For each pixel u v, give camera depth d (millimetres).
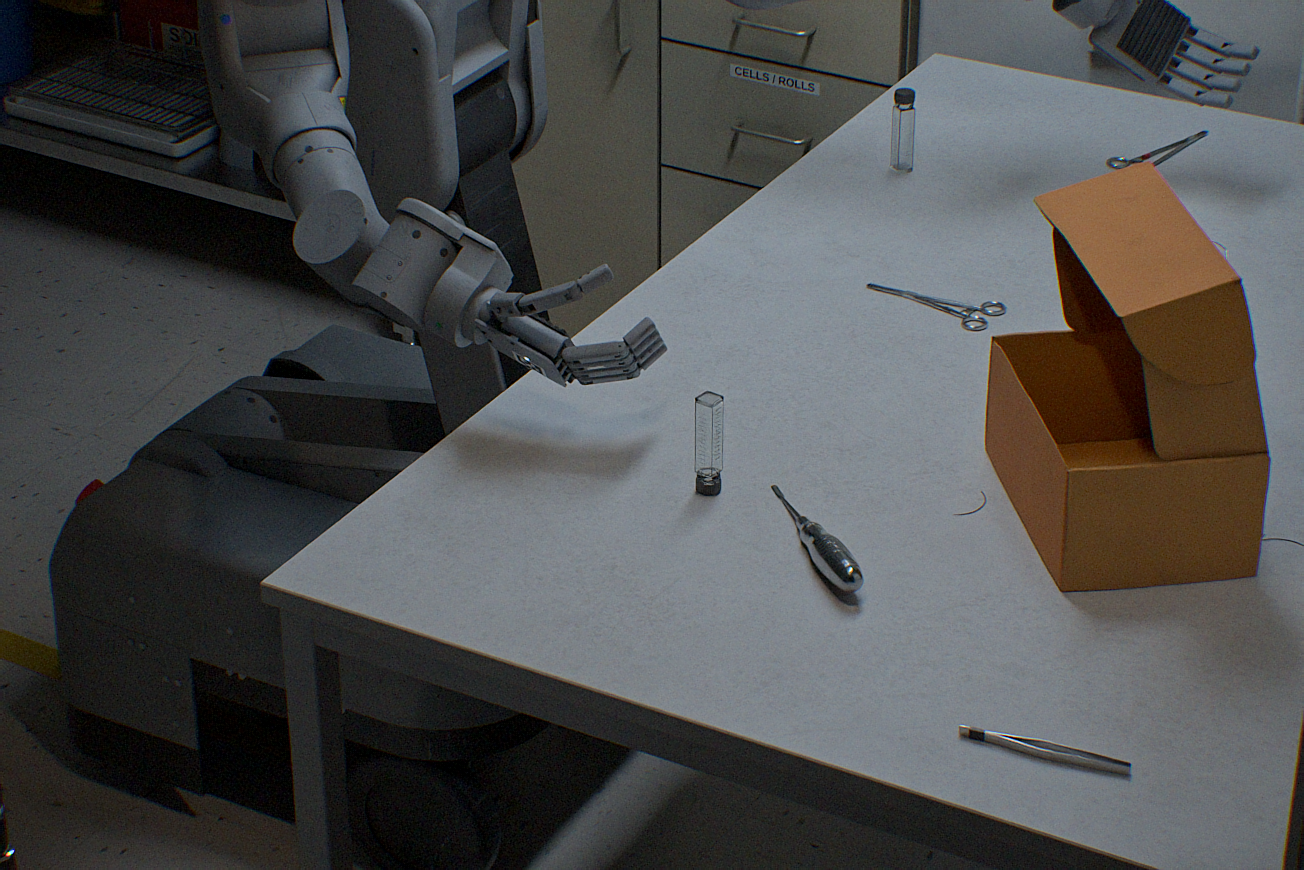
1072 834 1982
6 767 3240
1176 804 2013
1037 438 2294
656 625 2220
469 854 2963
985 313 2698
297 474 3055
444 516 2368
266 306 4285
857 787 2052
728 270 2786
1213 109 3148
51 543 3676
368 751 2984
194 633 3003
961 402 2544
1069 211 2313
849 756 2065
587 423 2511
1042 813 2003
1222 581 2276
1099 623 2221
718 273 2780
